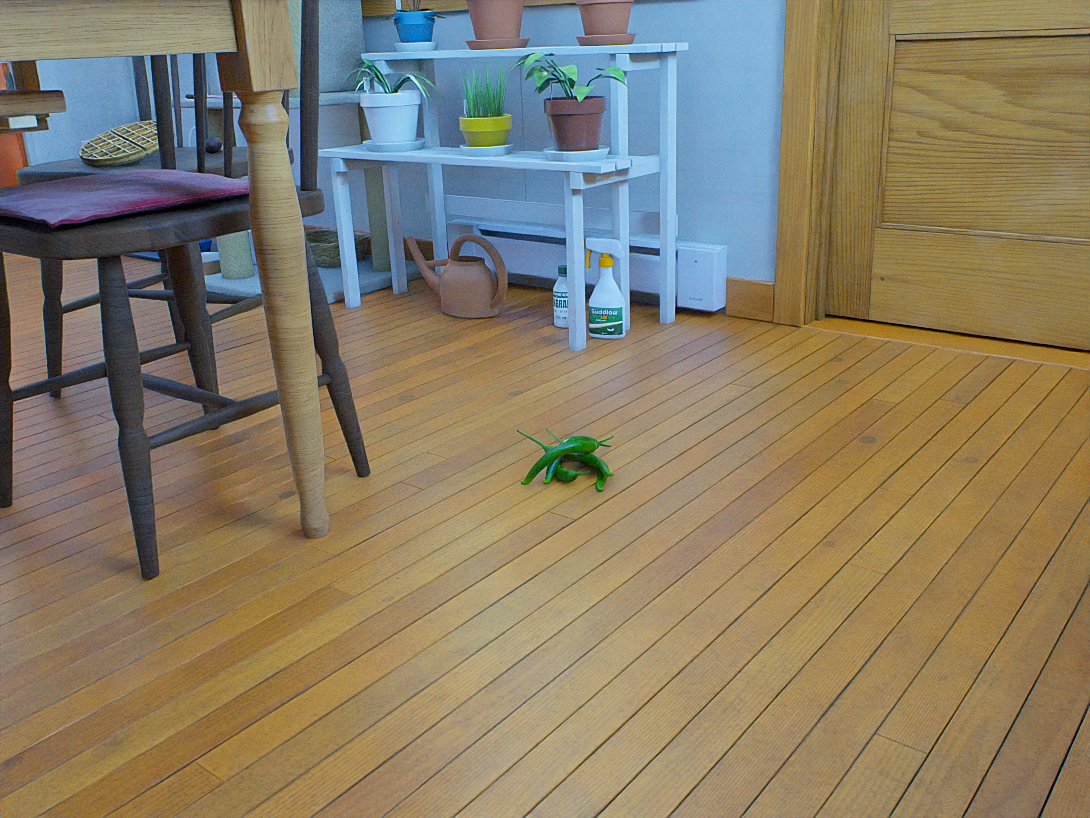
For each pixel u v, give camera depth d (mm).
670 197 2258
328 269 2930
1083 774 907
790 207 2212
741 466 1573
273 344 1297
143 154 1839
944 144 2076
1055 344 2046
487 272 2446
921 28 2031
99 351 2322
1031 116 1961
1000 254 2062
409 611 1210
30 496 1570
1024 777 906
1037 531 1337
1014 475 1504
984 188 2053
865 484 1494
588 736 982
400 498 1511
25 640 1183
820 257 2272
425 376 2056
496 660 1108
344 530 1418
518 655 1115
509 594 1238
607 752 959
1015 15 1920
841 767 927
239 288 2745
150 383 1520
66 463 1691
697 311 2449
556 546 1350
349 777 940
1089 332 2000
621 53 2079
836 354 2088
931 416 1741
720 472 1554
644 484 1524
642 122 2401
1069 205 1965
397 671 1096
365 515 1461
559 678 1072
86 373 1577
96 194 1293
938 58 2036
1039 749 940
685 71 2292
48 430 1844
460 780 930
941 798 885
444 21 2689
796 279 2253
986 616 1152
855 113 2163
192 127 3537
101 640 1176
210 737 1002
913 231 2159
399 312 2551
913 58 2065
